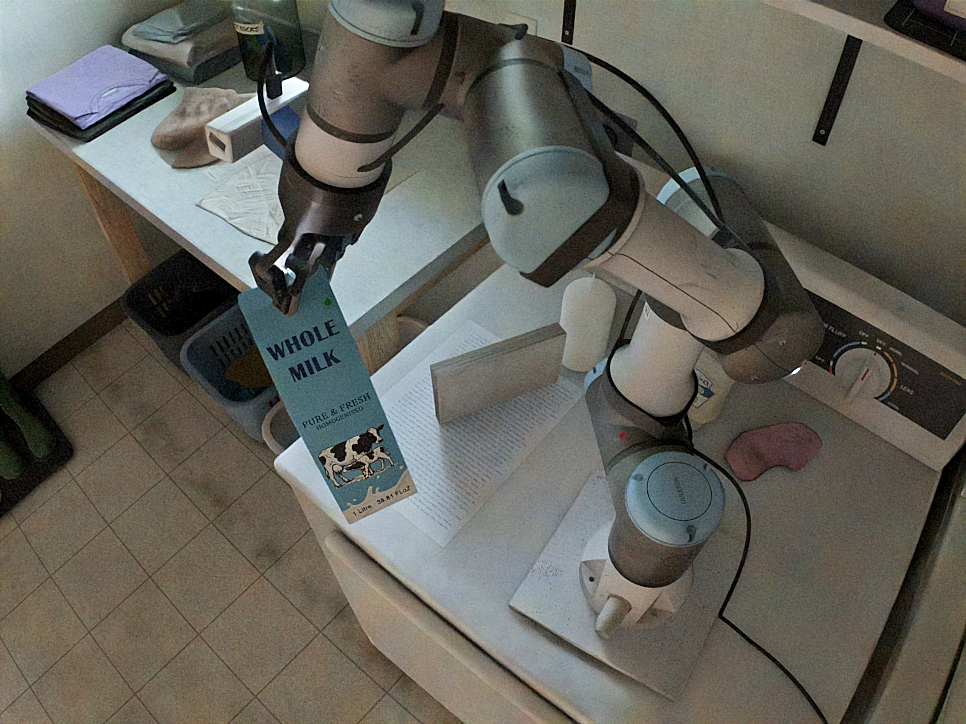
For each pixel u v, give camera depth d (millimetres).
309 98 383
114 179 1252
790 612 702
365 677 1497
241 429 1951
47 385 2052
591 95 366
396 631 919
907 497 791
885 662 693
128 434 1933
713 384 775
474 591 729
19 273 1809
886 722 610
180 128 1274
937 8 523
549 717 701
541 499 803
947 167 783
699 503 562
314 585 1645
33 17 1448
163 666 1489
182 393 2036
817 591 716
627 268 356
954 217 817
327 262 560
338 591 1637
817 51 816
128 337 2190
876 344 804
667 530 548
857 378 807
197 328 1855
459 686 881
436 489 812
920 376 780
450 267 1227
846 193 919
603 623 645
